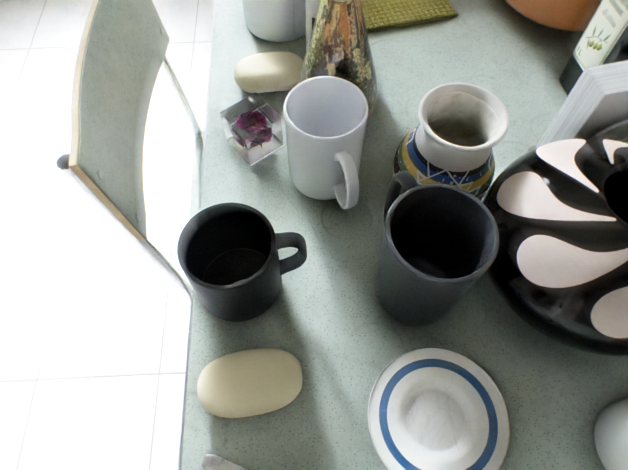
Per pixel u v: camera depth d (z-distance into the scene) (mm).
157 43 739
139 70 688
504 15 672
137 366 1184
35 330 1229
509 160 549
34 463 1079
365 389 426
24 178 1460
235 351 443
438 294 366
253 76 573
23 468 1074
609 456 382
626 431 360
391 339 448
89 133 510
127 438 1104
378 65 624
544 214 382
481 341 447
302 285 474
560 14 587
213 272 473
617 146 408
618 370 433
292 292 471
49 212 1401
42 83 1655
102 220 1387
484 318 457
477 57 631
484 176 449
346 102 489
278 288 452
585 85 444
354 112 489
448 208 402
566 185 383
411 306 404
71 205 1413
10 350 1204
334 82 474
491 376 431
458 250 428
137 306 1260
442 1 675
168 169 1475
